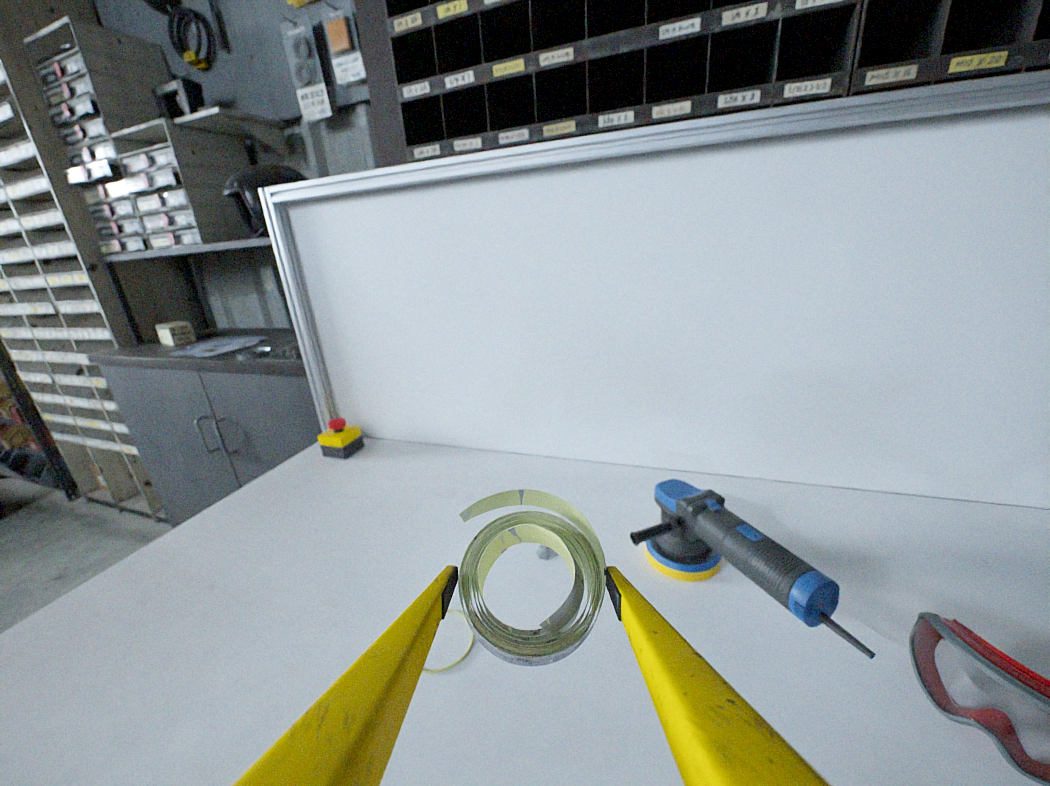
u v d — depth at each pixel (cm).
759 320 68.2
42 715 45.7
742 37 70.9
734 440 76.6
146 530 199.6
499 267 79.7
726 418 75.7
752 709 8.9
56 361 182.7
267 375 121.9
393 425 103.5
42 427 228.1
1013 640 45.3
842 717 39.9
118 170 134.8
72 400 189.9
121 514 214.2
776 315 67.1
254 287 170.3
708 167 63.0
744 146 60.6
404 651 11.3
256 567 65.7
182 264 176.2
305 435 125.5
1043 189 51.8
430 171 75.2
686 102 72.6
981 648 37.8
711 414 76.3
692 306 70.8
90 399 183.0
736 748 7.9
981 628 46.9
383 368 98.0
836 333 65.2
